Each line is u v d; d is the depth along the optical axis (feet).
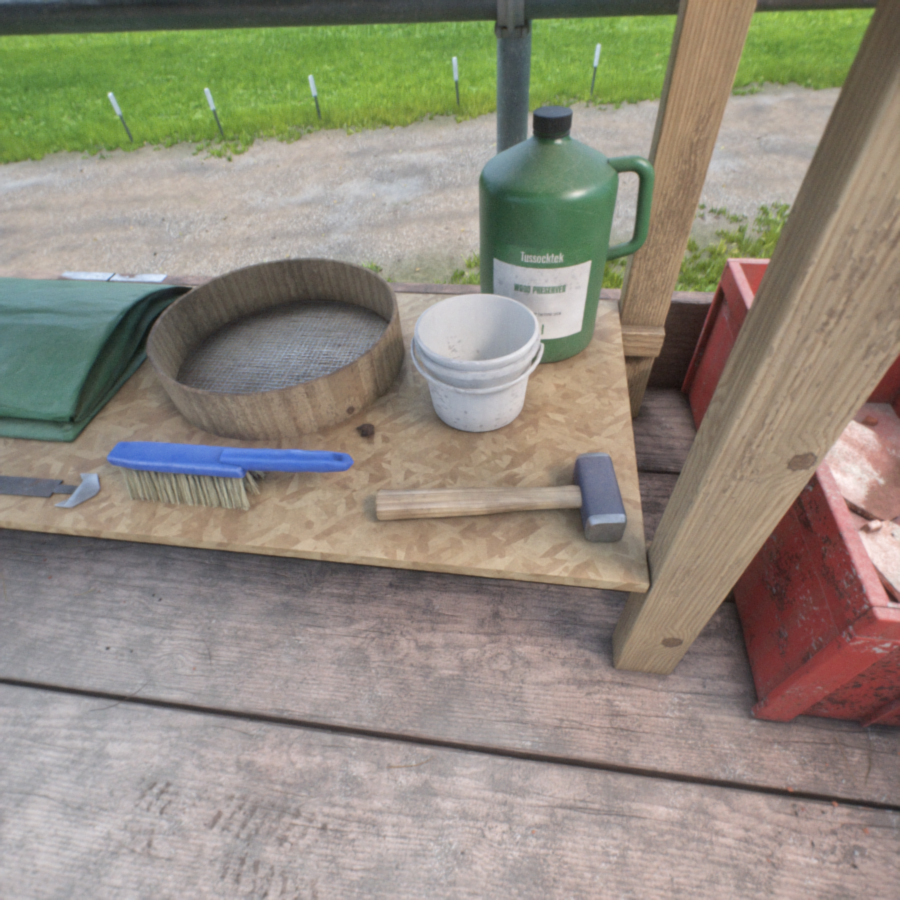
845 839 1.773
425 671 2.214
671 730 2.021
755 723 2.024
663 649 1.974
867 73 0.716
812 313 0.901
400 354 2.429
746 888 1.698
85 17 2.278
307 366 2.502
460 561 1.741
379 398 2.321
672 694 2.109
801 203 0.874
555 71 41.972
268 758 2.015
